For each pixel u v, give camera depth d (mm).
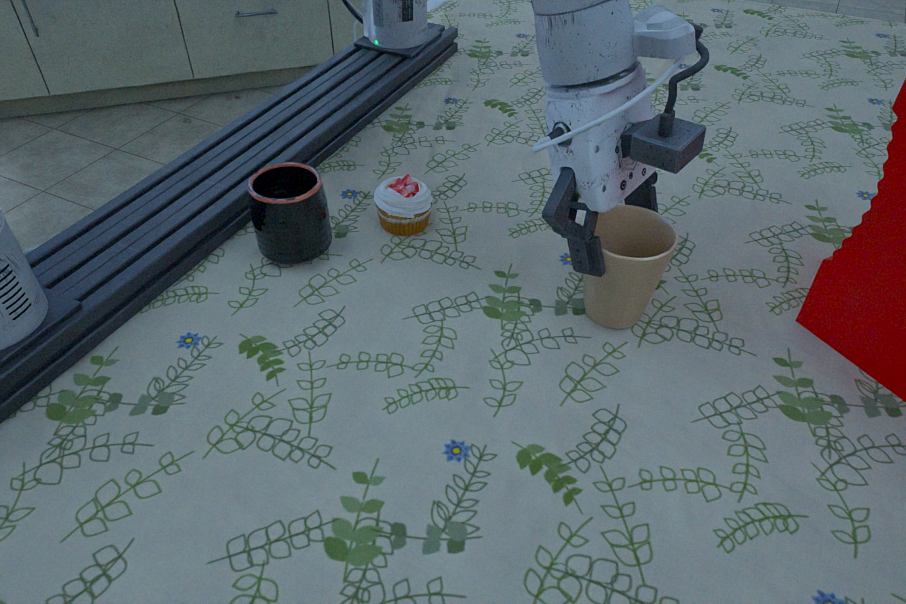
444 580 484
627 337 664
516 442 572
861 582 487
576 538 509
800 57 1156
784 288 720
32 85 2581
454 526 515
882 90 1065
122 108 2772
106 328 651
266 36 2724
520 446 569
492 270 738
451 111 1007
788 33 1233
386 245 769
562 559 497
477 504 529
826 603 476
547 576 487
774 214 819
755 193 852
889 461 562
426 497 533
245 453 562
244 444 568
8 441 569
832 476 551
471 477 547
